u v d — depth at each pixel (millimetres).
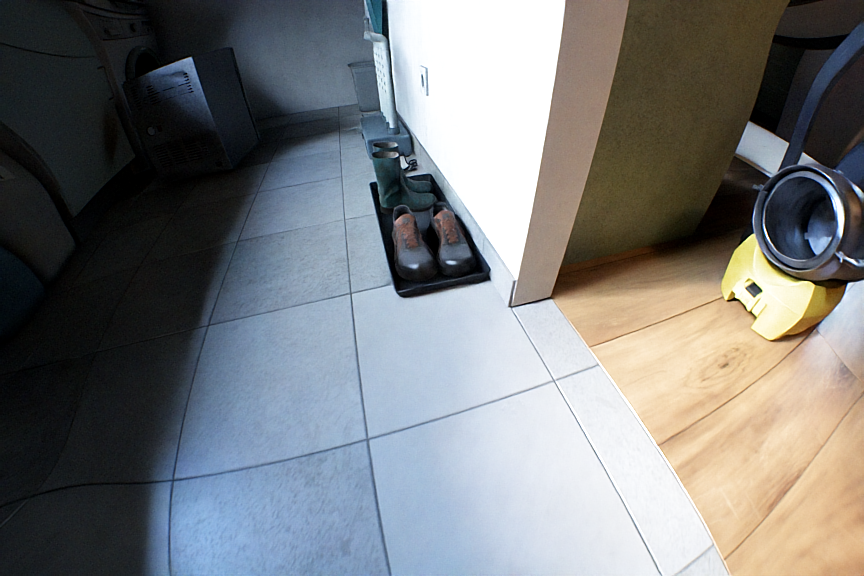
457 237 713
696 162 621
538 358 541
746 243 563
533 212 474
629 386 494
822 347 511
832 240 346
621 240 728
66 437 376
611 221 668
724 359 520
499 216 590
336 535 347
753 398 455
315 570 315
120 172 1151
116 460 374
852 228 316
